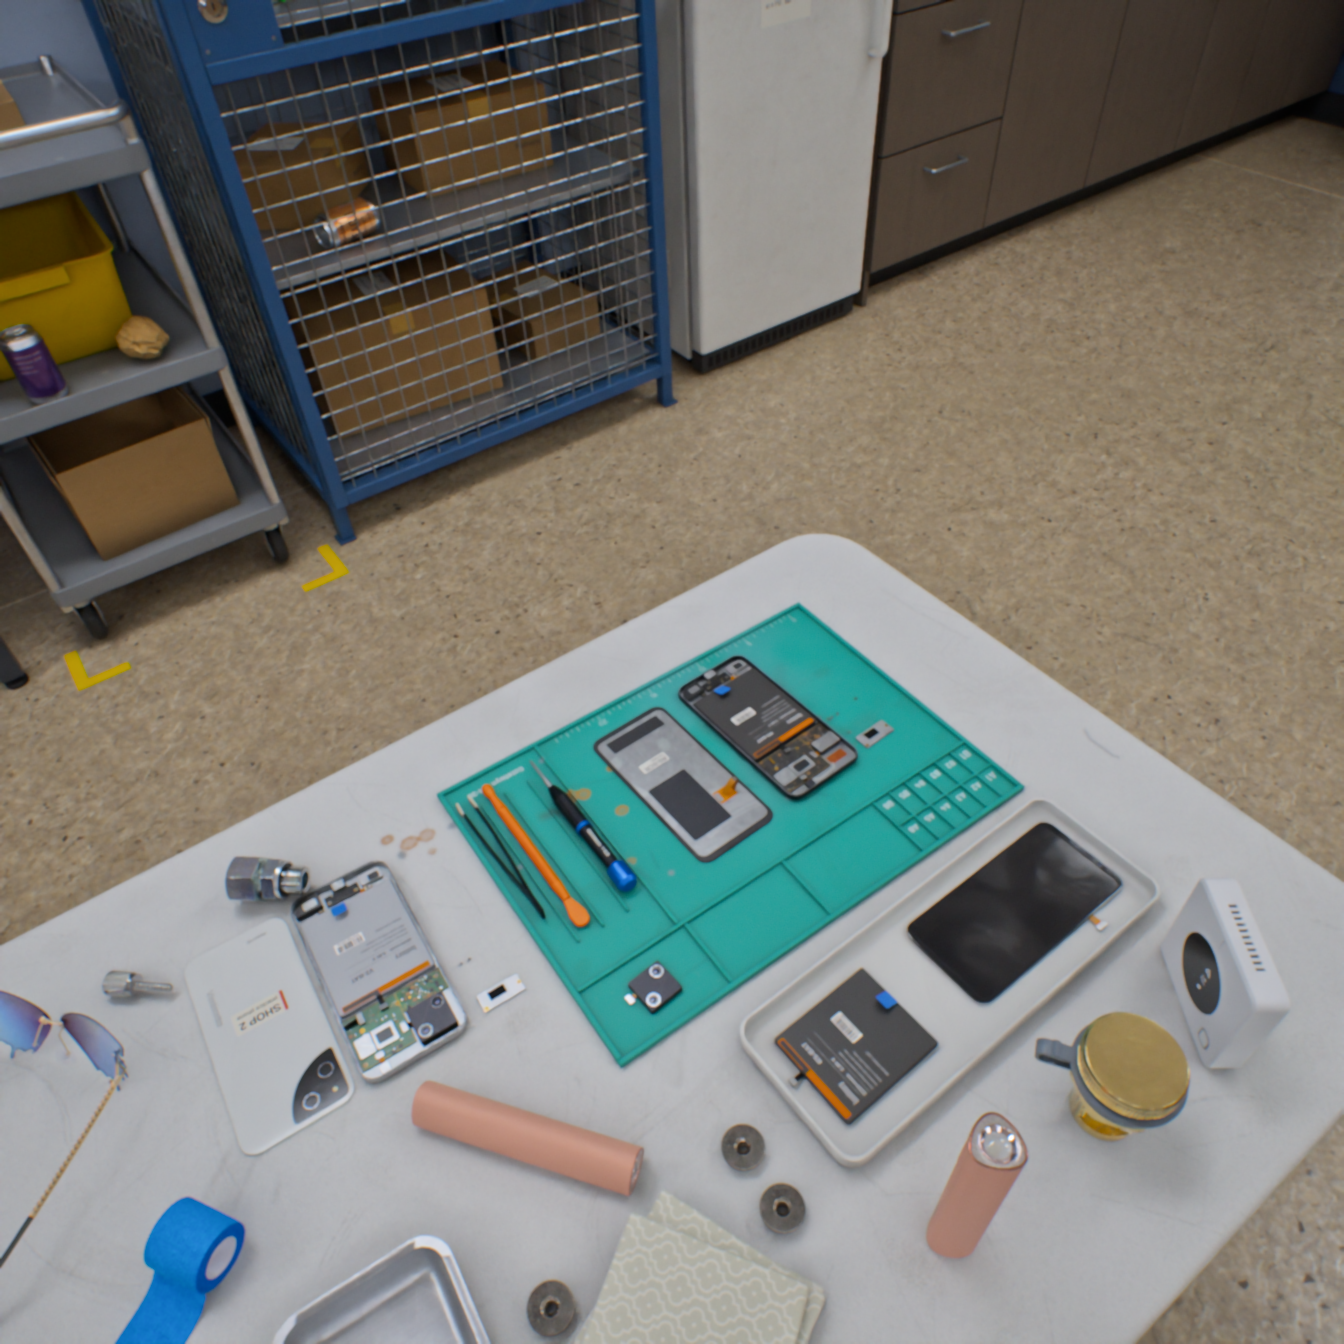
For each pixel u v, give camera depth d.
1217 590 1.976
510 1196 0.573
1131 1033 0.550
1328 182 3.317
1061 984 0.629
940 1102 0.598
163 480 1.952
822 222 2.554
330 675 1.930
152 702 1.903
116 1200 0.582
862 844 0.724
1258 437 2.329
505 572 2.120
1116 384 2.517
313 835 0.756
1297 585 1.975
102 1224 0.573
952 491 2.242
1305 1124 0.579
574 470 2.370
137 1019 0.660
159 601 2.109
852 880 0.704
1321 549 2.045
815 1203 0.563
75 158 1.515
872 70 2.376
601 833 0.742
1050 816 0.730
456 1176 0.582
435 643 1.978
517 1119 0.578
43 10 1.918
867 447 2.378
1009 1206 0.557
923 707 0.809
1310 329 2.660
